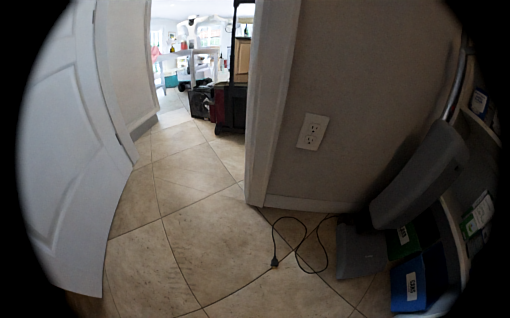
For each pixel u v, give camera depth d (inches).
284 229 22.65
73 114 7.42
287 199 23.78
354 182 19.34
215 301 12.12
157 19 86.55
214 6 95.80
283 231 22.35
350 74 9.92
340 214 23.09
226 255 18.24
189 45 61.18
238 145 39.77
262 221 23.61
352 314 8.91
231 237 20.73
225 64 195.07
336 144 15.44
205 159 34.18
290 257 18.71
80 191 9.27
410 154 13.55
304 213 25.33
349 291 12.69
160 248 16.51
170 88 91.25
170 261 15.38
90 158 12.84
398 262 13.97
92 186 12.62
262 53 9.83
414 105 9.11
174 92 81.46
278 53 9.53
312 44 8.98
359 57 8.53
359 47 7.87
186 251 17.44
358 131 13.68
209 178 29.80
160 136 40.19
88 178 11.80
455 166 3.85
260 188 21.85
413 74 6.94
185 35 156.50
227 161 34.45
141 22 19.16
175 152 35.00
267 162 17.82
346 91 11.15
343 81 10.58
